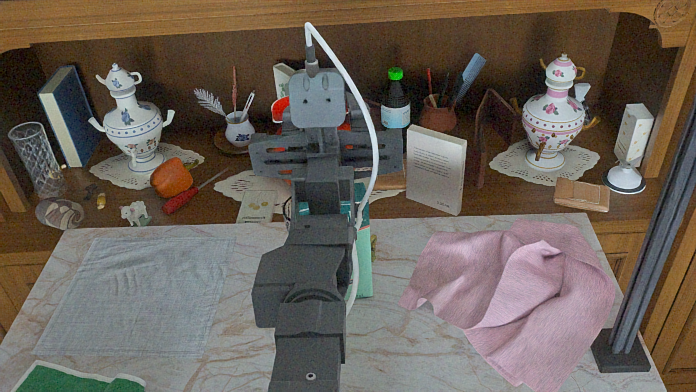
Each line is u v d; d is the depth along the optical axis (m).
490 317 0.777
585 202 1.183
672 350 1.392
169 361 0.777
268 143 0.577
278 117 1.180
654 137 1.193
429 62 1.407
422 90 1.453
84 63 1.392
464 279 0.850
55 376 0.766
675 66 1.101
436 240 0.919
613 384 0.715
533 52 1.395
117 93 1.252
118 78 1.226
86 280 0.898
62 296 0.876
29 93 1.337
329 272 0.438
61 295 0.878
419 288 0.846
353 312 0.823
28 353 0.799
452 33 1.362
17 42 1.039
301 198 0.544
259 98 1.459
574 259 0.848
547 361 0.741
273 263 0.452
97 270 0.913
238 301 0.850
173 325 0.821
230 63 1.399
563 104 1.196
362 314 0.819
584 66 1.420
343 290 0.479
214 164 1.373
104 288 0.883
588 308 0.790
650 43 1.209
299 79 0.500
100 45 1.365
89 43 1.361
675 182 0.569
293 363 0.370
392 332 0.793
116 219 1.239
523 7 1.017
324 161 0.537
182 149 1.426
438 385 0.727
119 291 0.877
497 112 1.383
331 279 0.433
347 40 1.368
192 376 0.757
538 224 0.924
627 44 1.310
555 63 1.162
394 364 0.754
